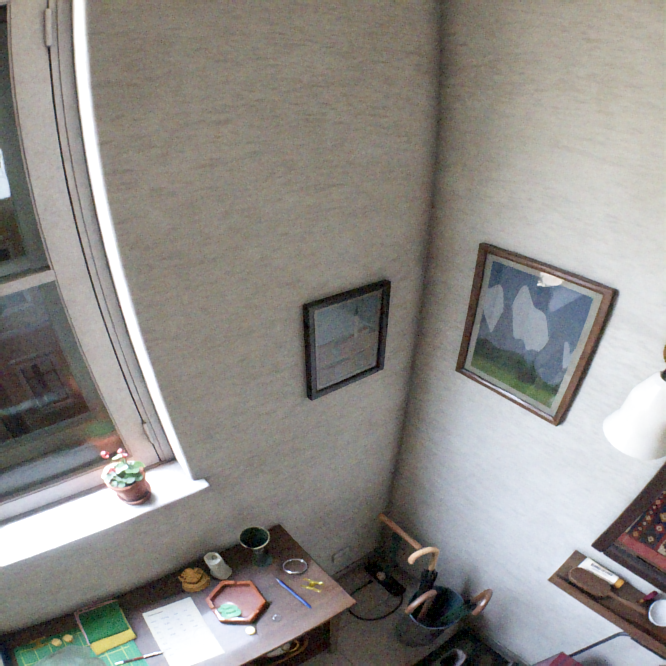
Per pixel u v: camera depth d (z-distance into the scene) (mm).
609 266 677
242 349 836
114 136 509
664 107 475
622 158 575
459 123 796
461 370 1061
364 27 623
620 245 645
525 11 558
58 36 444
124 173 546
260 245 746
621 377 729
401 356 1174
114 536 864
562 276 745
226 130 601
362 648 1485
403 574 1827
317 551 1529
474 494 1216
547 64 590
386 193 856
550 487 964
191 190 621
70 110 523
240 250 727
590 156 619
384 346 1074
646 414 539
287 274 813
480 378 1023
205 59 518
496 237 852
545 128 660
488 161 787
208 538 1077
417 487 1455
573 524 931
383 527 1796
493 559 1248
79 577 854
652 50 437
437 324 1092
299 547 1163
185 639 869
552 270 758
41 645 767
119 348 786
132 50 453
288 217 751
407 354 1187
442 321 1074
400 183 865
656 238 586
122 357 799
